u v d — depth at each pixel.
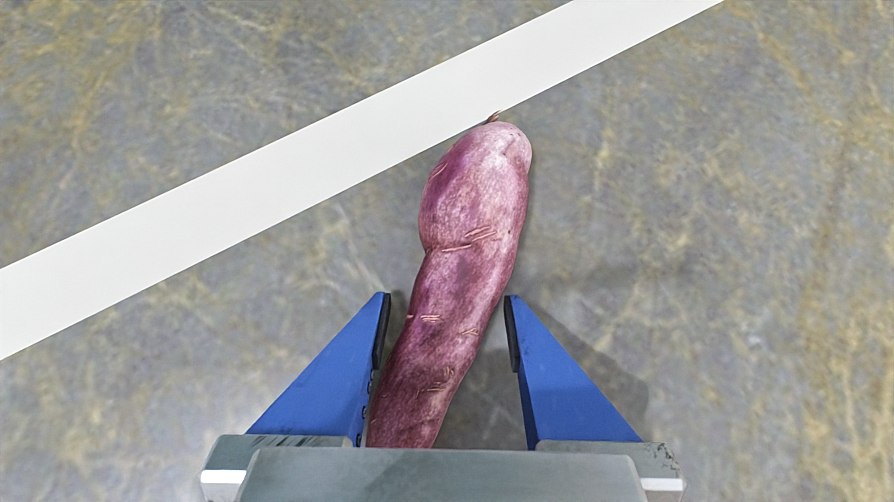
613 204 0.193
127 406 0.170
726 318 0.181
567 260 0.186
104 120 0.198
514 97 0.204
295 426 0.115
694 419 0.172
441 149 0.198
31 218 0.187
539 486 0.081
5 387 0.171
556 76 0.207
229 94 0.202
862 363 0.178
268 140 0.197
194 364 0.174
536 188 0.194
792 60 0.212
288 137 0.197
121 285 0.180
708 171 0.197
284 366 0.174
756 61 0.211
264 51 0.208
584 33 0.213
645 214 0.192
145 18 0.211
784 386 0.175
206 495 0.103
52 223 0.186
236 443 0.108
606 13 0.216
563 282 0.184
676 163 0.198
